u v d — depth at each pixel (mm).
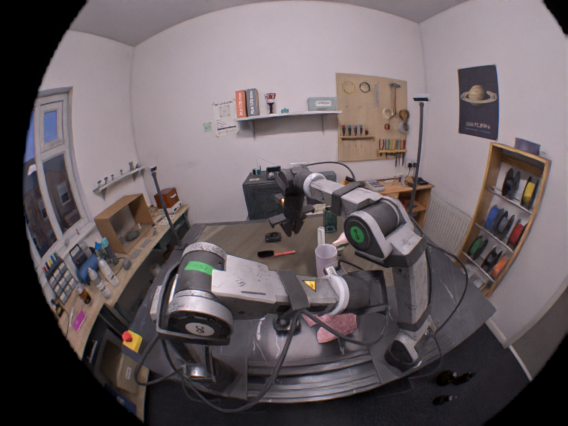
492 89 706
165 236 1082
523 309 370
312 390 216
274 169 1180
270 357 322
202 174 1419
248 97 1085
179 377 162
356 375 244
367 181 1554
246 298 124
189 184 1425
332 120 1450
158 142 1220
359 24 1143
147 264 1145
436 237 1466
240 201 1574
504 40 397
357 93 1374
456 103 1114
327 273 367
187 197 1463
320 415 405
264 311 136
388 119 1498
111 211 668
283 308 152
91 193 577
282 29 1089
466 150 1118
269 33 1086
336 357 300
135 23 455
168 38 866
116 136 864
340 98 1372
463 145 1143
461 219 1151
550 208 357
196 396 360
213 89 1182
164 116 1154
